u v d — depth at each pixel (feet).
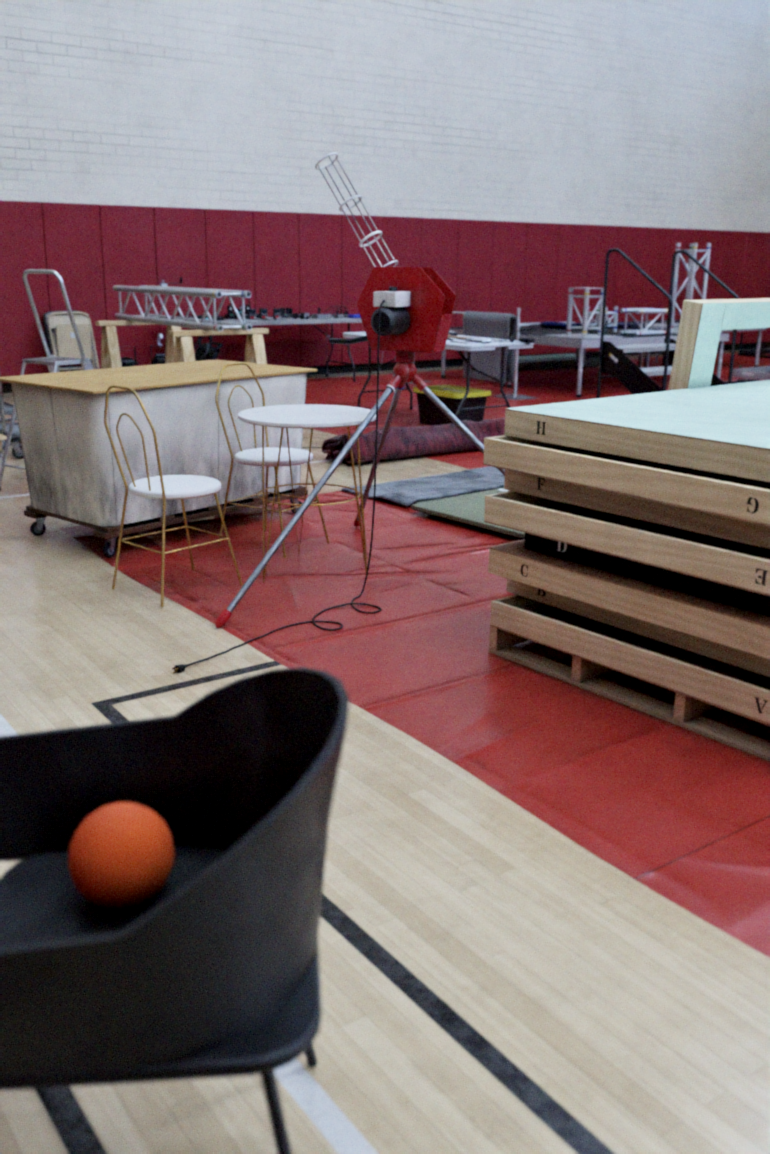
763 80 54.978
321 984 6.707
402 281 13.952
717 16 51.942
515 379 36.487
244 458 16.297
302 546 17.071
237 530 18.048
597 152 49.505
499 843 8.366
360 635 13.010
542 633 11.595
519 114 46.346
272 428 18.197
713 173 54.448
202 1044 4.049
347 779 9.380
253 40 38.553
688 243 54.319
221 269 39.749
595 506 11.143
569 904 7.575
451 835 8.476
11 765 5.401
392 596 14.549
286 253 41.163
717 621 9.881
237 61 38.392
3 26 33.660
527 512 11.350
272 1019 4.258
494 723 10.550
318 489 13.798
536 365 46.345
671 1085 5.905
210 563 16.054
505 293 48.045
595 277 51.073
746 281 57.732
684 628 10.180
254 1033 4.180
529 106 46.560
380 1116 5.671
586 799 9.064
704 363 14.112
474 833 8.509
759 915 7.462
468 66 44.215
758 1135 5.569
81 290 36.897
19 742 5.405
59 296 36.508
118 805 4.944
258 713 5.287
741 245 56.776
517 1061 6.073
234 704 5.364
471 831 8.539
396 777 9.425
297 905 4.225
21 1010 3.823
